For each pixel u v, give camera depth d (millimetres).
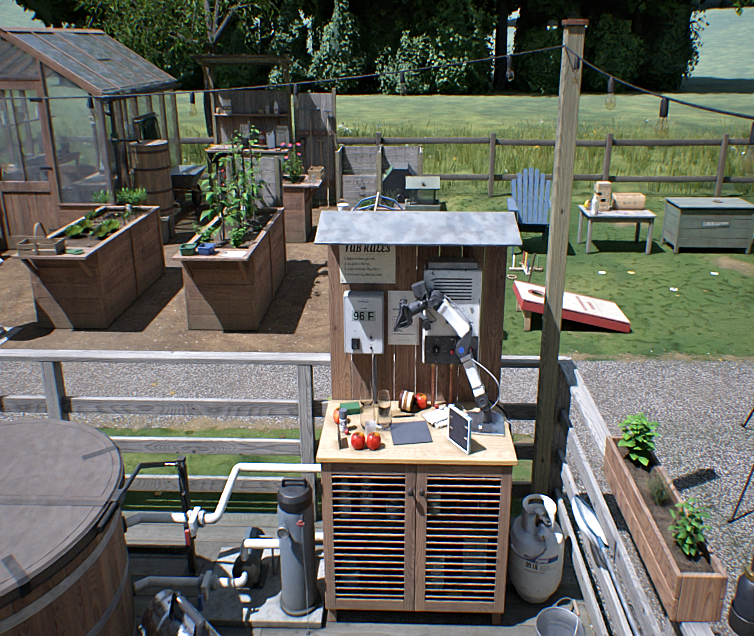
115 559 2941
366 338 3427
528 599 3571
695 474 4629
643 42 36972
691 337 6765
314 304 7592
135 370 6072
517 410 3931
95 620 2788
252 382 5864
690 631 2078
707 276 8506
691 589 2074
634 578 2660
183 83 38969
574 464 4737
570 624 3209
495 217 3343
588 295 7845
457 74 35361
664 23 37613
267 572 3709
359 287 3430
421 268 3391
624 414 5370
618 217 9196
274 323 7083
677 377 5959
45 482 2914
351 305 3377
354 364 3557
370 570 3619
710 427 5191
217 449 4061
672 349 6503
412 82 35571
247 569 3445
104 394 5661
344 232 3231
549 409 3741
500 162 15735
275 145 11919
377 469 3144
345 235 3208
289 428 5171
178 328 6957
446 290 3288
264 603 3505
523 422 5257
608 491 4454
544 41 36437
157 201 9594
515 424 5227
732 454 4854
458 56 34910
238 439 4053
